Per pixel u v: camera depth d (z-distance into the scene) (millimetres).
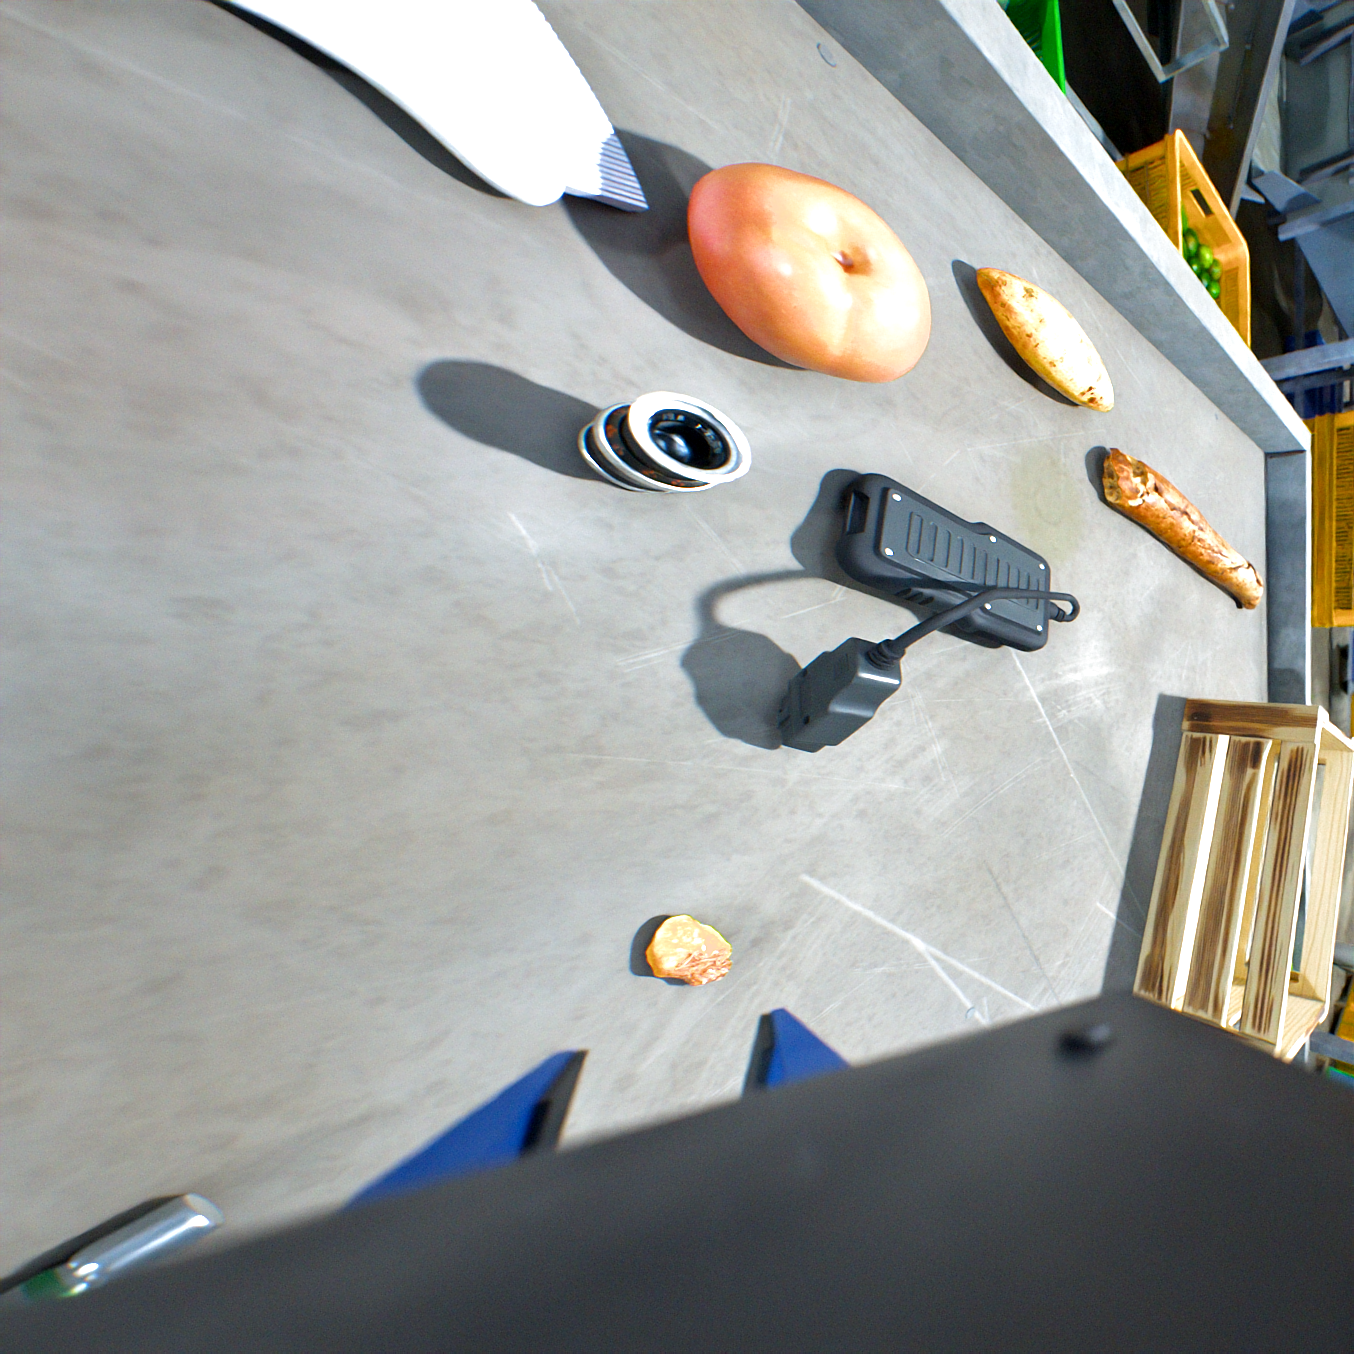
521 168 162
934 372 305
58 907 121
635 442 170
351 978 153
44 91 115
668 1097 218
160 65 125
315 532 145
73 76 117
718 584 223
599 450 177
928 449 305
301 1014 147
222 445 133
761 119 227
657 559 206
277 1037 144
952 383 316
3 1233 118
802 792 256
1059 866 427
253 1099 142
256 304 136
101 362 121
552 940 187
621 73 190
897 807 300
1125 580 486
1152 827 554
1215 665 671
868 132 266
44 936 120
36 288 115
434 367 160
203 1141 136
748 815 237
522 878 181
